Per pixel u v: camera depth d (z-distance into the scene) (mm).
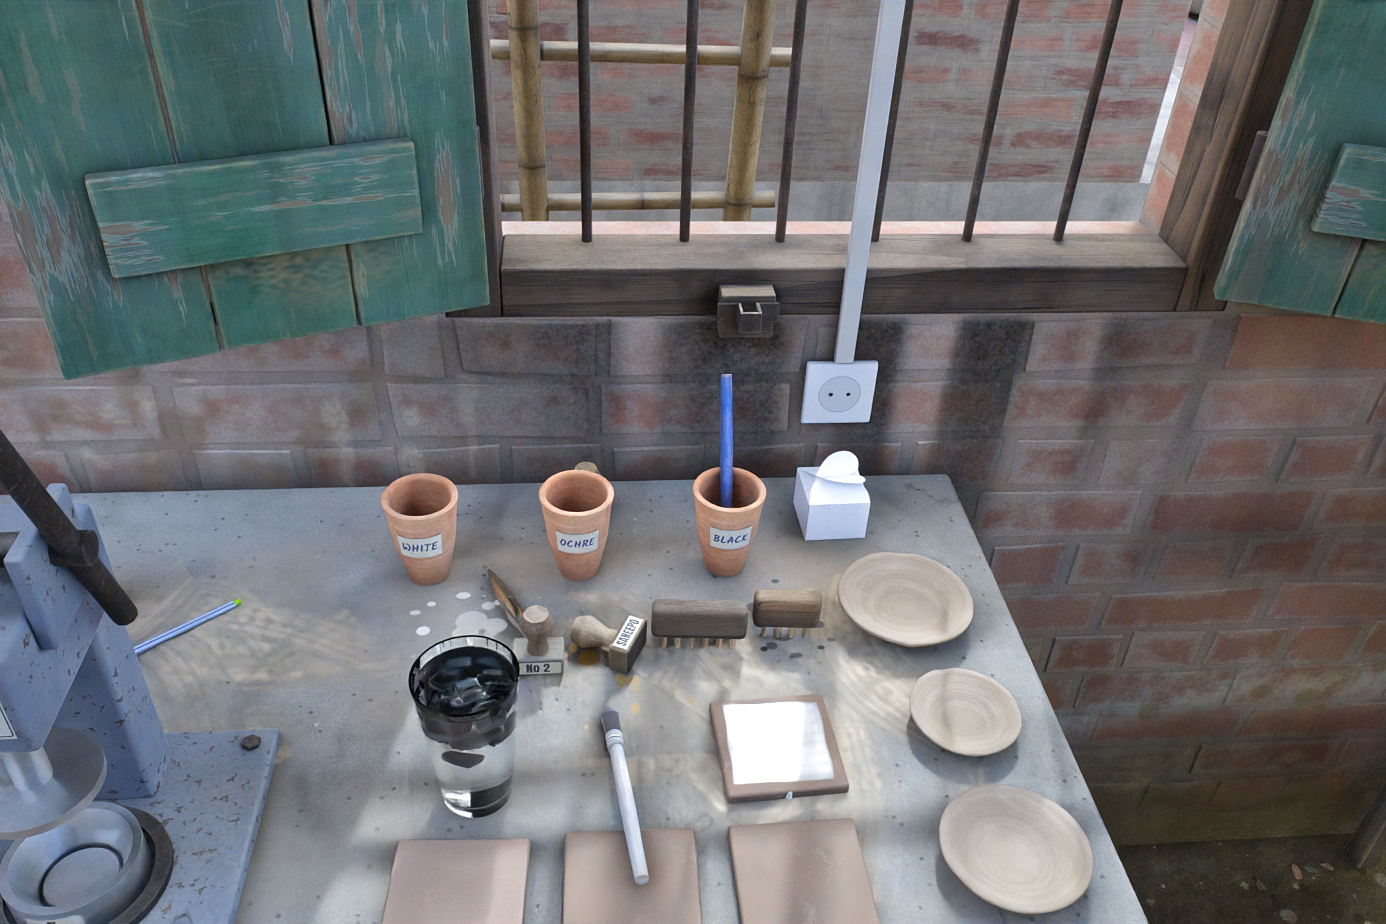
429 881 911
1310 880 1929
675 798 999
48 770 813
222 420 1295
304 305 1088
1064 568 1559
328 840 951
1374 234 1152
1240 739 1823
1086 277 1285
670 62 2225
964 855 944
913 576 1221
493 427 1334
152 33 906
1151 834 1959
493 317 1250
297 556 1234
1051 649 1653
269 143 991
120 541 1242
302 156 992
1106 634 1647
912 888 937
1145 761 1832
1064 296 1297
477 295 1162
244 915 894
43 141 916
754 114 2319
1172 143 1438
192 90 942
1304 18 1130
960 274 1268
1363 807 1960
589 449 1365
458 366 1283
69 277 982
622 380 1314
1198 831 1959
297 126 993
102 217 950
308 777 1001
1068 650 1655
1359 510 1541
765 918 897
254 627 1145
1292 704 1782
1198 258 1283
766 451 1390
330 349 1252
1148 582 1591
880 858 959
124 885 864
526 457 1364
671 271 1233
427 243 1107
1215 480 1484
